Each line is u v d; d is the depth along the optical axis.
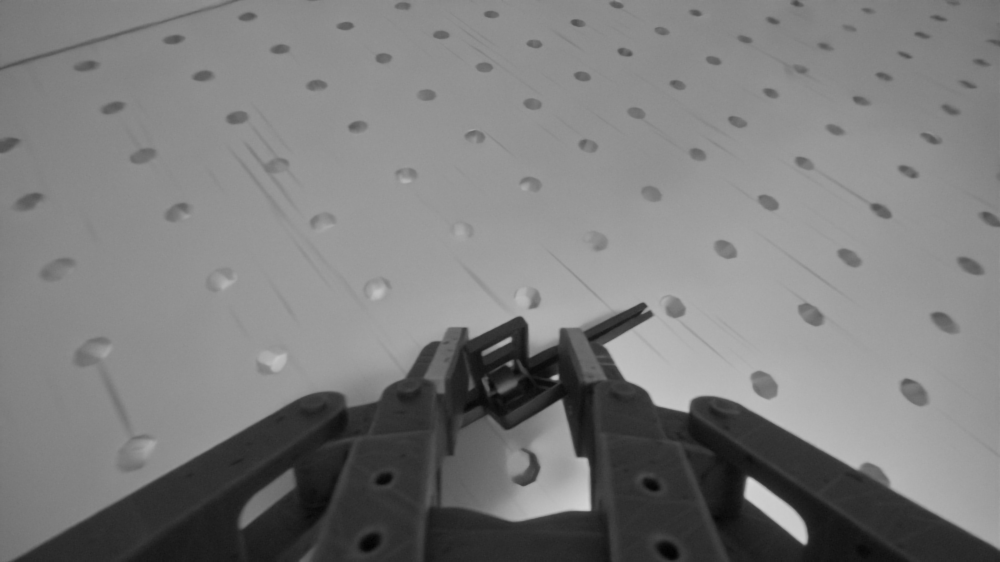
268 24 0.258
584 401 0.085
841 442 0.148
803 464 0.056
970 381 0.165
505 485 0.132
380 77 0.239
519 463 0.146
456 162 0.207
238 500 0.055
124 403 0.136
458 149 0.212
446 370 0.089
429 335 0.157
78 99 0.209
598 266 0.180
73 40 0.229
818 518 0.051
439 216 0.188
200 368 0.144
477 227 0.186
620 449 0.053
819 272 0.188
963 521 0.137
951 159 0.241
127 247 0.167
